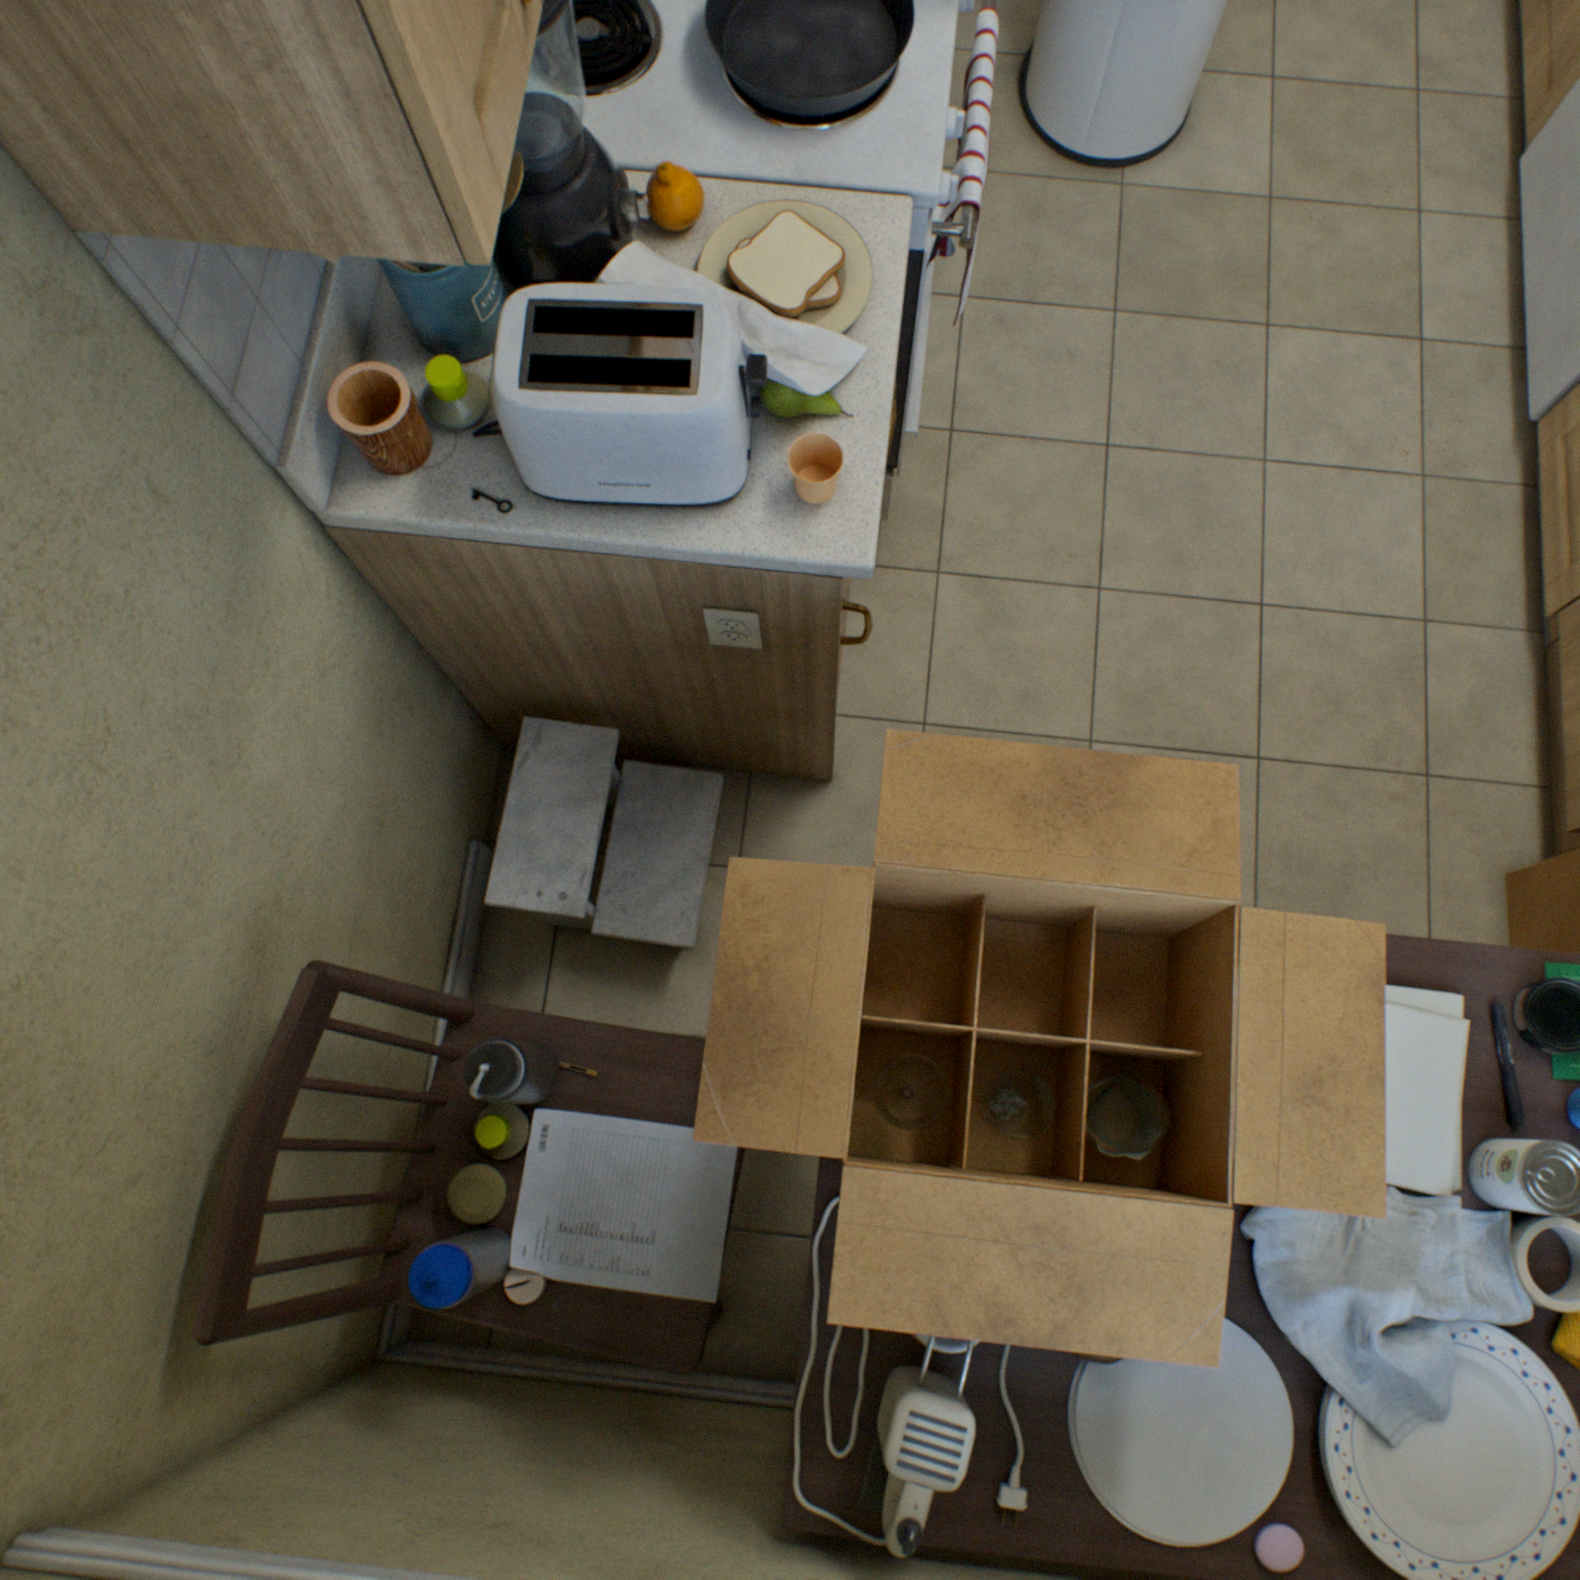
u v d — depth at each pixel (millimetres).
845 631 2335
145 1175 1202
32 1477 1071
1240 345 2488
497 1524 1269
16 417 914
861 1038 1402
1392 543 2380
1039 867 1207
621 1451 1577
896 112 1531
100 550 1030
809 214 1469
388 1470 1401
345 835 1596
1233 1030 1175
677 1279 1622
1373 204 2570
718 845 2233
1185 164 2595
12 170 883
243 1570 1043
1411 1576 1242
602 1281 1622
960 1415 1162
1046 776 1244
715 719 1979
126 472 1054
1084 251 2542
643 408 1216
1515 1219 1352
